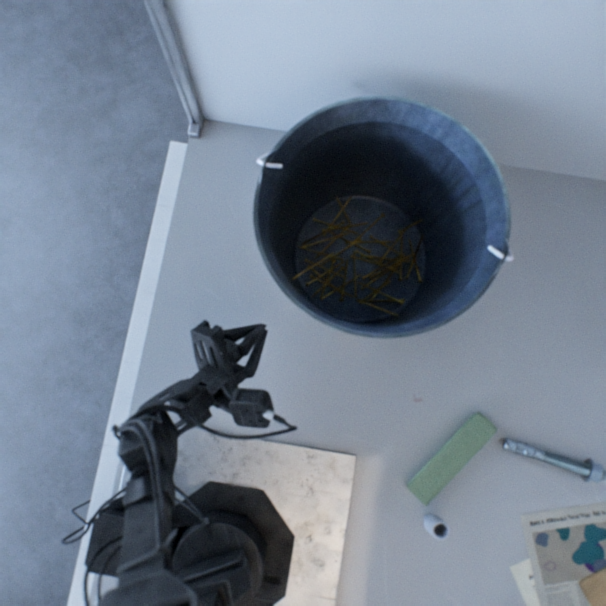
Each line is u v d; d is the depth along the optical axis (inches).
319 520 33.08
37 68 76.43
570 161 35.55
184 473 33.50
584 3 22.65
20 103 75.51
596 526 33.49
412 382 34.95
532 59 26.53
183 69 31.15
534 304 35.87
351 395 34.78
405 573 32.99
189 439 33.84
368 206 36.69
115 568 30.55
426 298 32.78
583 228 36.78
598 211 36.99
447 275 31.86
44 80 76.13
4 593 64.80
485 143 35.05
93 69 76.46
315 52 28.72
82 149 74.42
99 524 30.95
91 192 73.38
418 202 34.59
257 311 35.66
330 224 36.00
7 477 67.05
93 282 71.29
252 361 30.22
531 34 24.89
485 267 27.45
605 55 25.45
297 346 35.29
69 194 73.31
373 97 28.16
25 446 67.70
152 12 26.46
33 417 68.30
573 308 35.84
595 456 34.24
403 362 35.16
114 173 73.87
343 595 32.76
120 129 74.96
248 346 29.36
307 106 34.13
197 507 32.82
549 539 33.35
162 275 36.03
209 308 35.67
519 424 34.54
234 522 30.64
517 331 35.55
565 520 33.55
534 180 37.34
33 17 77.78
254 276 36.06
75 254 71.91
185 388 26.80
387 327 27.43
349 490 33.39
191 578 27.32
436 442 34.32
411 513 33.58
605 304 35.90
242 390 26.77
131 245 72.17
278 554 32.40
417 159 31.48
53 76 76.24
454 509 33.64
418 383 34.94
